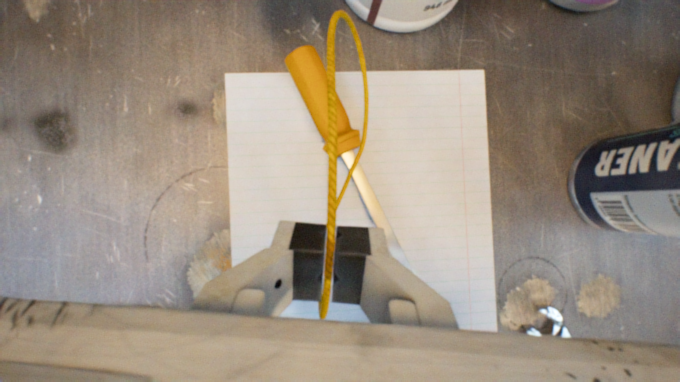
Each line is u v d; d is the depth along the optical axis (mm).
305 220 226
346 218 228
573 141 241
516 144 238
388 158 231
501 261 235
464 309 232
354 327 57
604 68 244
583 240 240
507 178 237
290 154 226
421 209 232
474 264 234
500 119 238
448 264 232
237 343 51
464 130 235
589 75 243
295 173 226
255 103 225
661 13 248
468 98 236
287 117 226
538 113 240
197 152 221
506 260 236
